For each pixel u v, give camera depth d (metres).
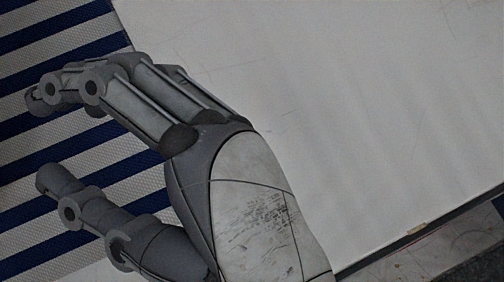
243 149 0.439
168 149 0.426
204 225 0.419
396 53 0.725
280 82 0.715
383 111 0.708
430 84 0.716
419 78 0.718
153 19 0.731
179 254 0.427
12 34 0.722
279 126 0.703
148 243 0.437
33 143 0.692
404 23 0.734
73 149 0.691
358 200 0.684
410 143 0.700
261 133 0.700
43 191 0.487
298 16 0.734
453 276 1.584
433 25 0.734
